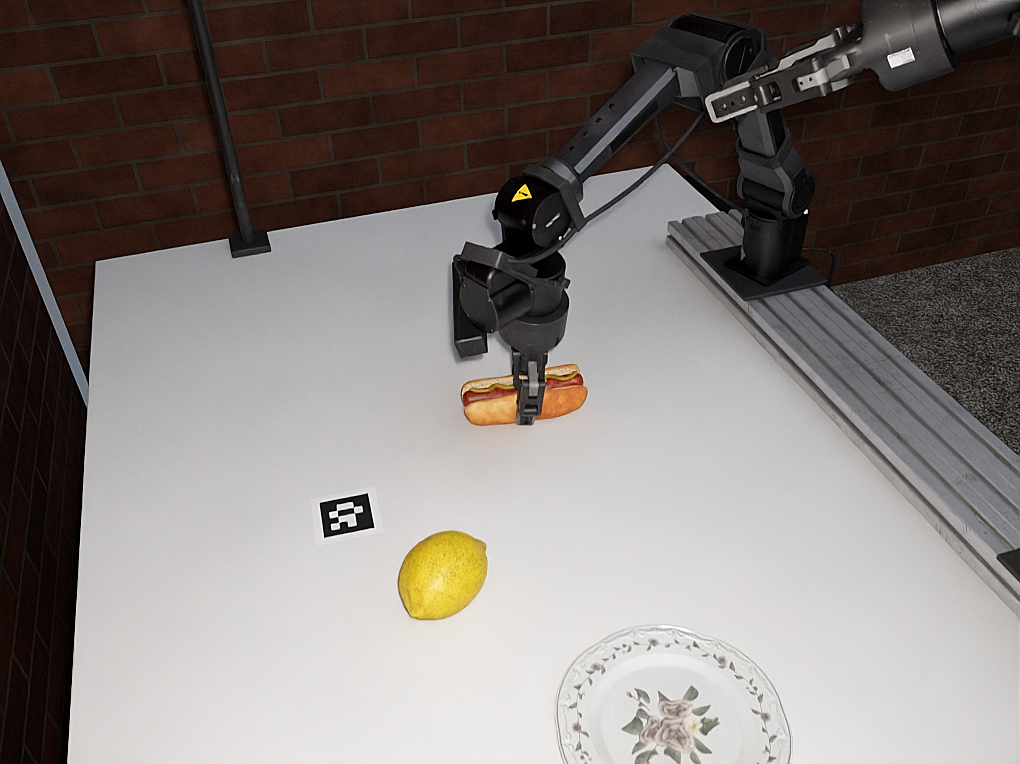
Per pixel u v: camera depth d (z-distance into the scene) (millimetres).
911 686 805
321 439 1082
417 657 841
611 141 900
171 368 1199
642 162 2418
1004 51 2579
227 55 1938
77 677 833
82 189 2006
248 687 820
